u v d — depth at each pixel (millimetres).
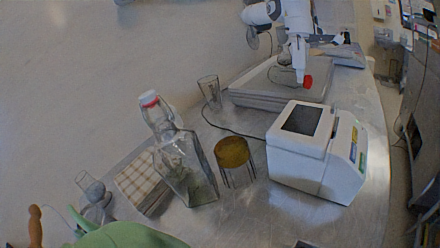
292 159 238
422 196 337
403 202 573
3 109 142
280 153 249
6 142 161
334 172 192
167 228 275
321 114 242
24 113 226
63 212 351
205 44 731
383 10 1160
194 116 630
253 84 594
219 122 546
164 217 299
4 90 134
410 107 748
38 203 262
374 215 163
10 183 159
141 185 336
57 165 345
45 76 271
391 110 1357
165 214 305
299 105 281
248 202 287
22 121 221
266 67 728
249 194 301
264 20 597
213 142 467
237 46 906
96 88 428
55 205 326
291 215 239
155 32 534
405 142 933
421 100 528
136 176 367
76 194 404
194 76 731
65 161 371
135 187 333
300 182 255
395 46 1267
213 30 744
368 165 246
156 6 496
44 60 252
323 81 480
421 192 350
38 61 234
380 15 1272
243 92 527
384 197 175
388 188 182
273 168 284
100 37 386
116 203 353
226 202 300
